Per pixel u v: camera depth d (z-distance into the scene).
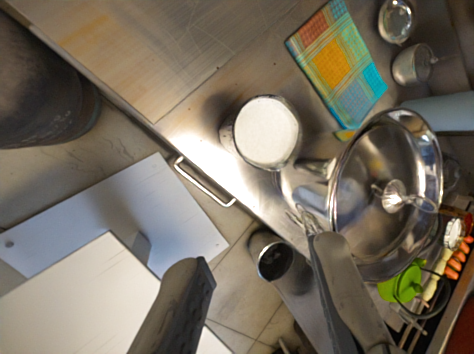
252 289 1.306
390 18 0.425
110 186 0.896
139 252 0.846
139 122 0.934
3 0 0.712
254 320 1.337
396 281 0.497
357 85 0.445
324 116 0.426
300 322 0.923
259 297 1.338
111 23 0.189
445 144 0.686
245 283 1.278
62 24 0.174
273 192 0.386
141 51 0.201
